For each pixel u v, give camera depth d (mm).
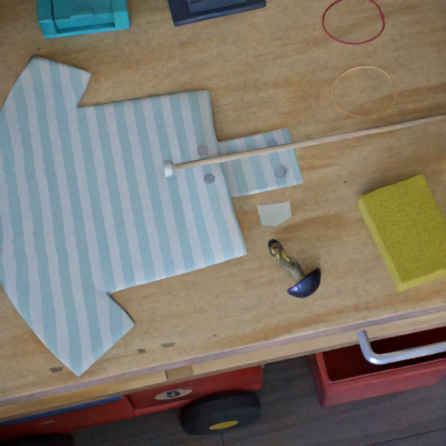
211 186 782
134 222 784
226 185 784
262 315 749
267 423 1501
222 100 840
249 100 839
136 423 1506
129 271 765
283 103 837
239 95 842
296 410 1509
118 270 765
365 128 810
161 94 844
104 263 767
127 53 865
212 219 773
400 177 801
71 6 855
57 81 847
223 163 808
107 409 1334
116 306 752
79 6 855
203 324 747
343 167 807
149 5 888
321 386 1392
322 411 1507
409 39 863
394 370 1272
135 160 810
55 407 878
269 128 826
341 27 871
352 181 800
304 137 821
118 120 828
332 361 1539
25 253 774
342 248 773
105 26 872
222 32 873
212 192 780
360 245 774
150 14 884
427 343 1523
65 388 737
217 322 748
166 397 1367
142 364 734
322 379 1270
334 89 842
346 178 802
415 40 863
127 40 871
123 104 837
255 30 873
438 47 858
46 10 852
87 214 788
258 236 780
